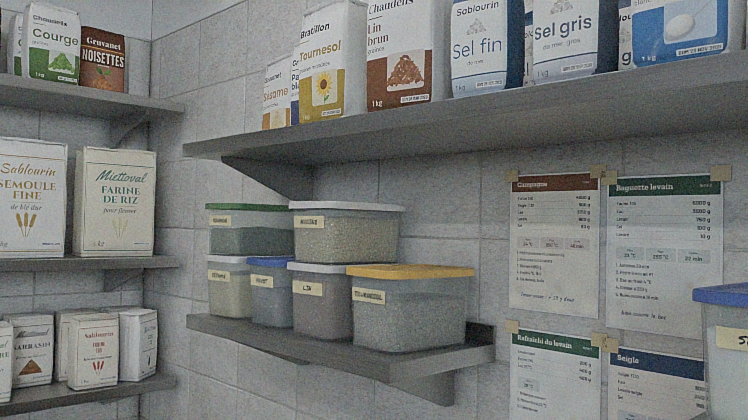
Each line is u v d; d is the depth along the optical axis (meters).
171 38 1.939
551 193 0.977
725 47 0.582
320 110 1.004
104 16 1.945
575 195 0.948
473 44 0.780
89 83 1.777
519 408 1.005
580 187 0.942
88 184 1.664
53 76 1.579
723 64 0.559
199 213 1.776
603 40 0.673
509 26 0.761
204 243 1.750
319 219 1.034
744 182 0.786
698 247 0.820
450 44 0.879
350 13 0.974
